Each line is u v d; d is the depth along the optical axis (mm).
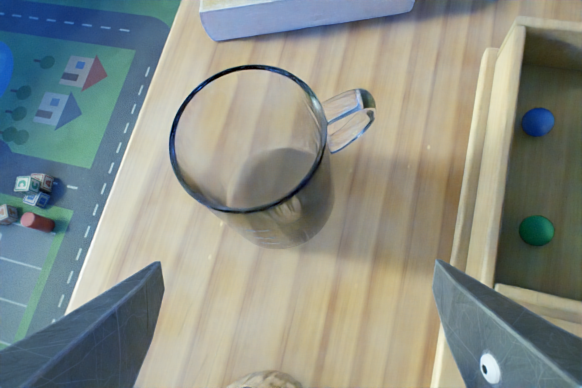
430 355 226
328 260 248
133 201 277
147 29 1288
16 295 1100
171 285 257
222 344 243
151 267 119
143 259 265
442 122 262
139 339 109
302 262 250
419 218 247
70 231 1130
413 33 283
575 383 70
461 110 263
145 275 114
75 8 1354
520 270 220
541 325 87
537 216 215
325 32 293
